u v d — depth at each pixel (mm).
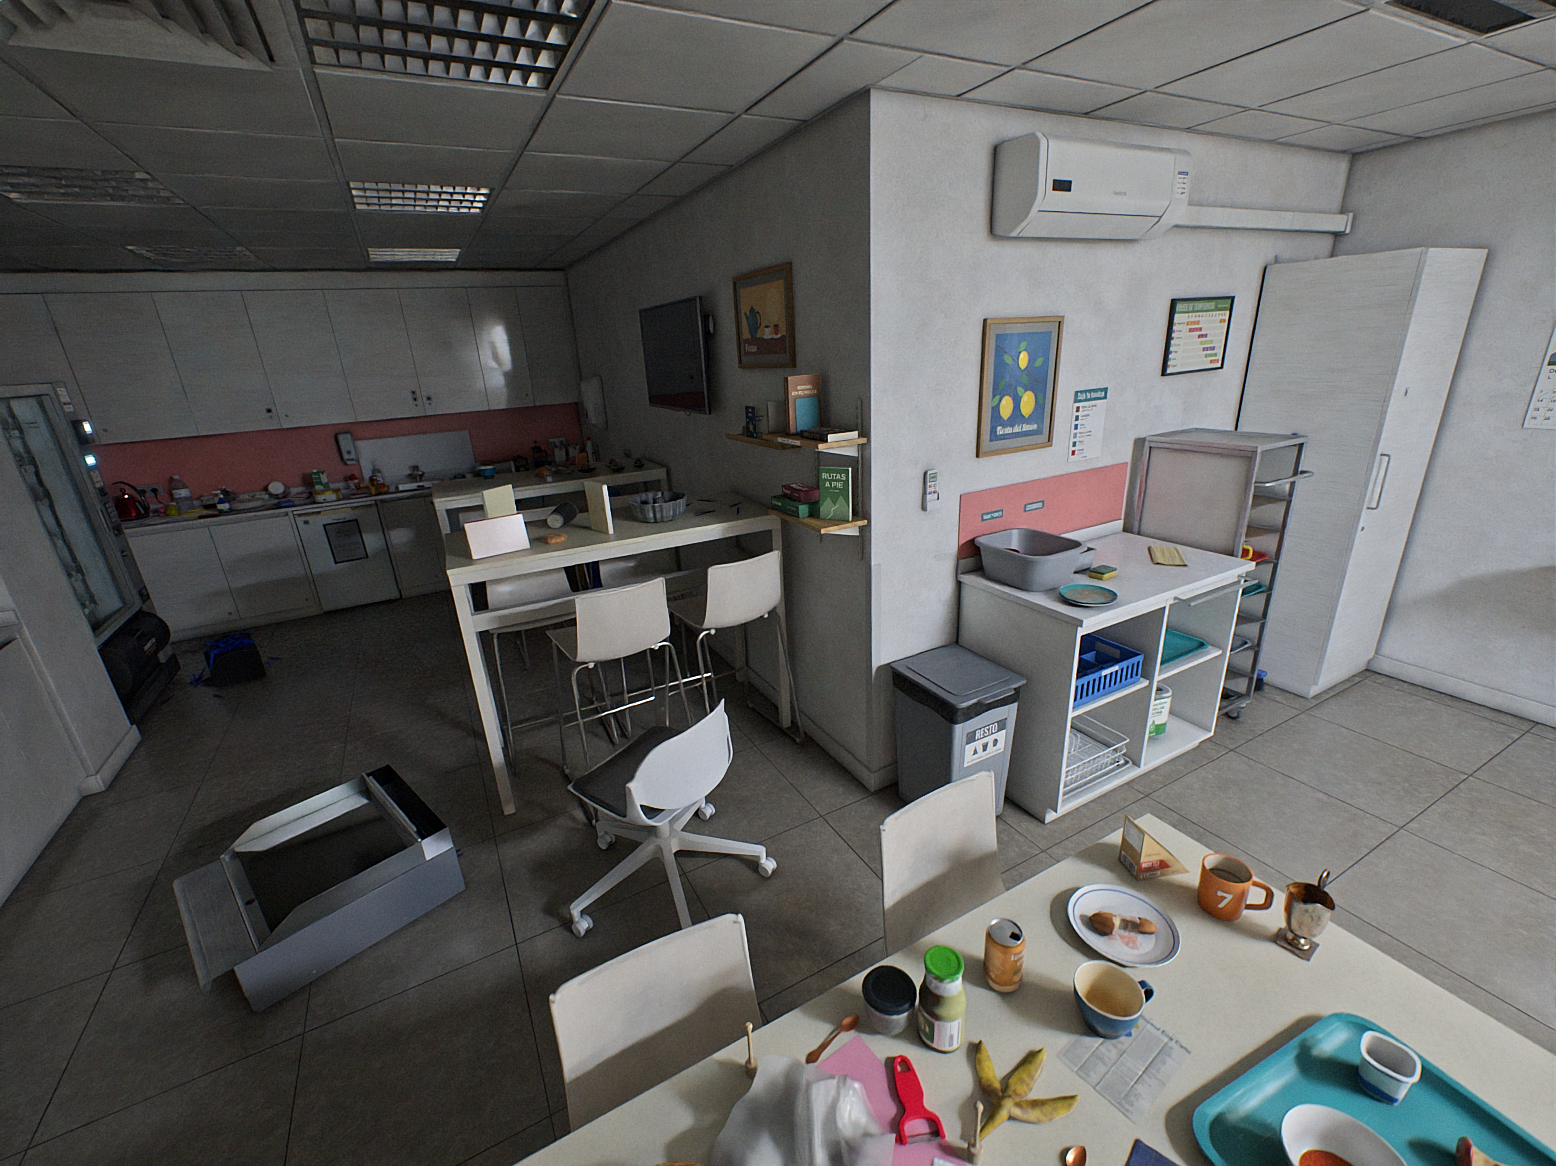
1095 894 1330
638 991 1225
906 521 2529
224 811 2964
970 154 2218
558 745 3317
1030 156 2143
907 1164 925
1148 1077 1014
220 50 1478
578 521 3054
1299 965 1175
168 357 4636
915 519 2547
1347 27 1769
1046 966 1201
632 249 4107
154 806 3028
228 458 5201
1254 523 2957
